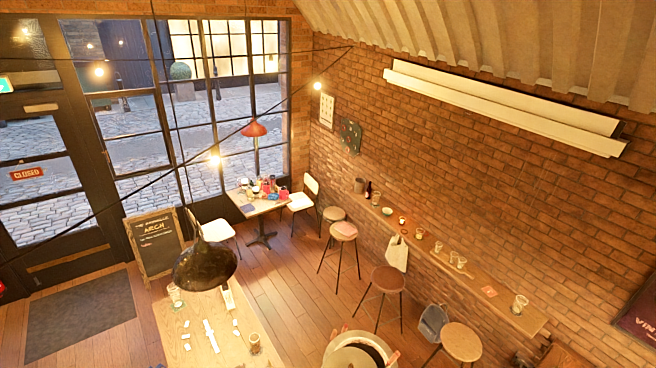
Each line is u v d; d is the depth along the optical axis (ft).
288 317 11.075
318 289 12.187
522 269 8.093
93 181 10.618
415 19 7.686
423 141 9.623
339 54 11.780
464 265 9.198
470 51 7.292
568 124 6.292
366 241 13.567
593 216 6.519
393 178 11.152
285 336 10.469
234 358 6.565
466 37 7.000
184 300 7.667
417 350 10.353
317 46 12.771
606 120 5.794
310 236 14.750
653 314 6.106
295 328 10.737
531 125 6.774
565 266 7.237
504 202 8.034
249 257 13.372
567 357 7.565
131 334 10.186
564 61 5.770
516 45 6.366
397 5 7.717
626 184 5.950
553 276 7.501
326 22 11.274
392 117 10.415
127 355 9.618
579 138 6.133
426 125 9.375
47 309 10.721
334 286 12.360
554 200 7.046
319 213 16.299
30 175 9.542
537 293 7.934
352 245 14.414
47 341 9.805
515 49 6.473
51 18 8.245
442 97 8.370
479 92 7.602
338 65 11.997
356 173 12.868
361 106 11.559
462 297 9.983
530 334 7.417
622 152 5.657
